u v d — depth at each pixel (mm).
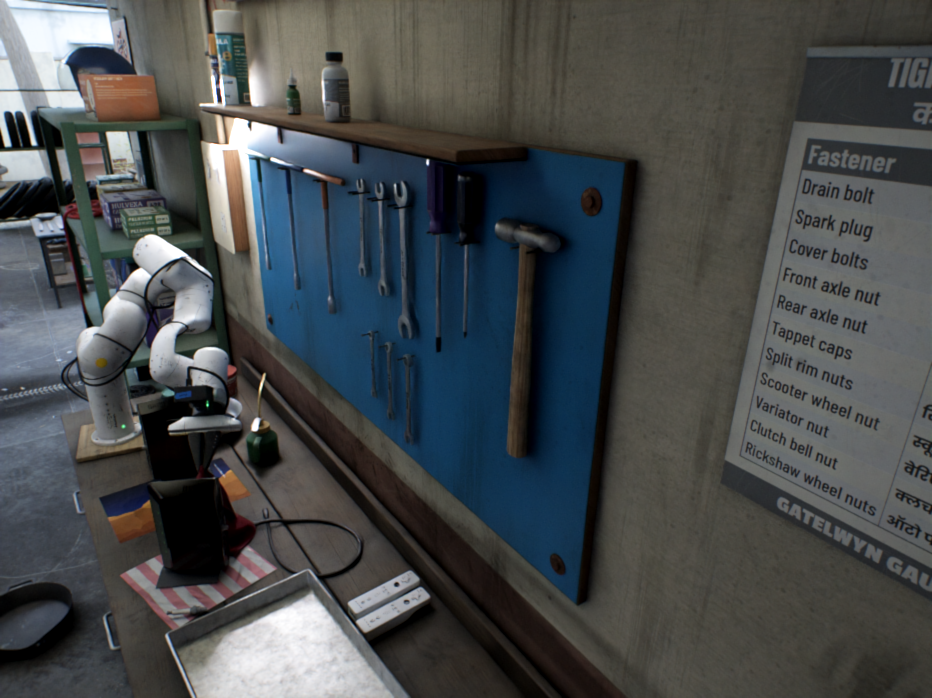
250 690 1095
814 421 589
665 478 766
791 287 580
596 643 946
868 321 533
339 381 1518
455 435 1120
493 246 915
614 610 896
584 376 817
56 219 5488
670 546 783
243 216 1895
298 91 1263
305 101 1380
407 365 1173
